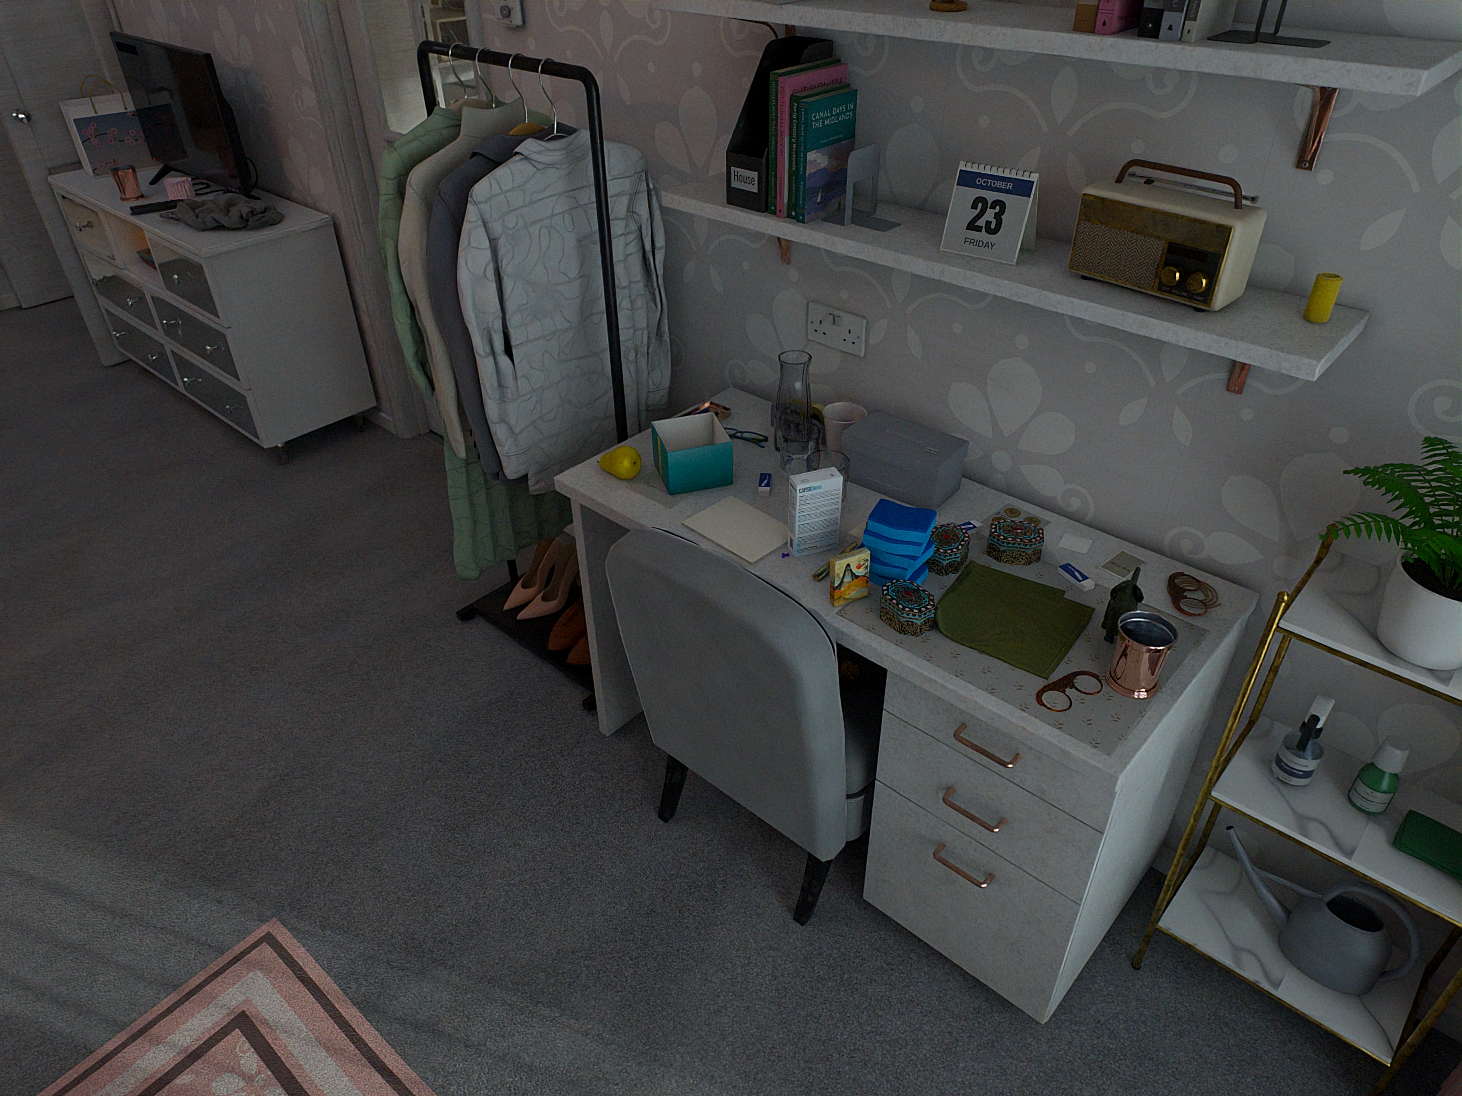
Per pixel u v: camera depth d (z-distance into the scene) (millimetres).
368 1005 1888
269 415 3397
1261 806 1592
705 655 1701
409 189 1943
